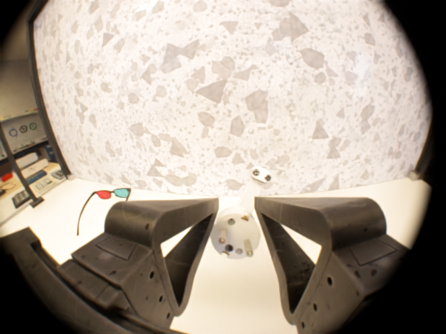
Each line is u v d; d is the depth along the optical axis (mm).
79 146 388
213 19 185
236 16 176
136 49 229
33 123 1570
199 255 56
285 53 186
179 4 180
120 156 353
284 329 71
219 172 305
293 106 219
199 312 108
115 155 357
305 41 168
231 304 114
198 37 203
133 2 185
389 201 163
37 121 1664
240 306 110
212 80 231
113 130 322
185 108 262
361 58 146
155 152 319
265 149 262
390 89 143
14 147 1219
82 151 394
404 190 160
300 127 230
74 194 369
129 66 246
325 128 218
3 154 990
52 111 361
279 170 274
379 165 208
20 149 1217
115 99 284
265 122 242
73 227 235
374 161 209
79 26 217
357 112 187
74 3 187
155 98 265
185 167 318
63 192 379
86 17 206
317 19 145
